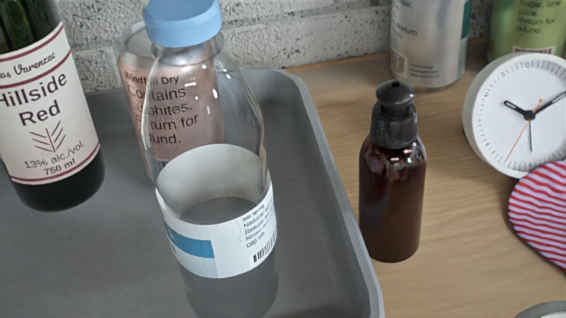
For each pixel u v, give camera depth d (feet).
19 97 1.442
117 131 1.900
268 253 1.277
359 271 1.330
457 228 1.563
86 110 1.602
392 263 1.499
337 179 1.526
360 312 1.324
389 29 2.120
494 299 1.405
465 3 1.783
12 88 1.425
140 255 1.556
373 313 1.244
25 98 1.448
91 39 1.958
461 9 1.784
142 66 1.459
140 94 1.497
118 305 1.451
